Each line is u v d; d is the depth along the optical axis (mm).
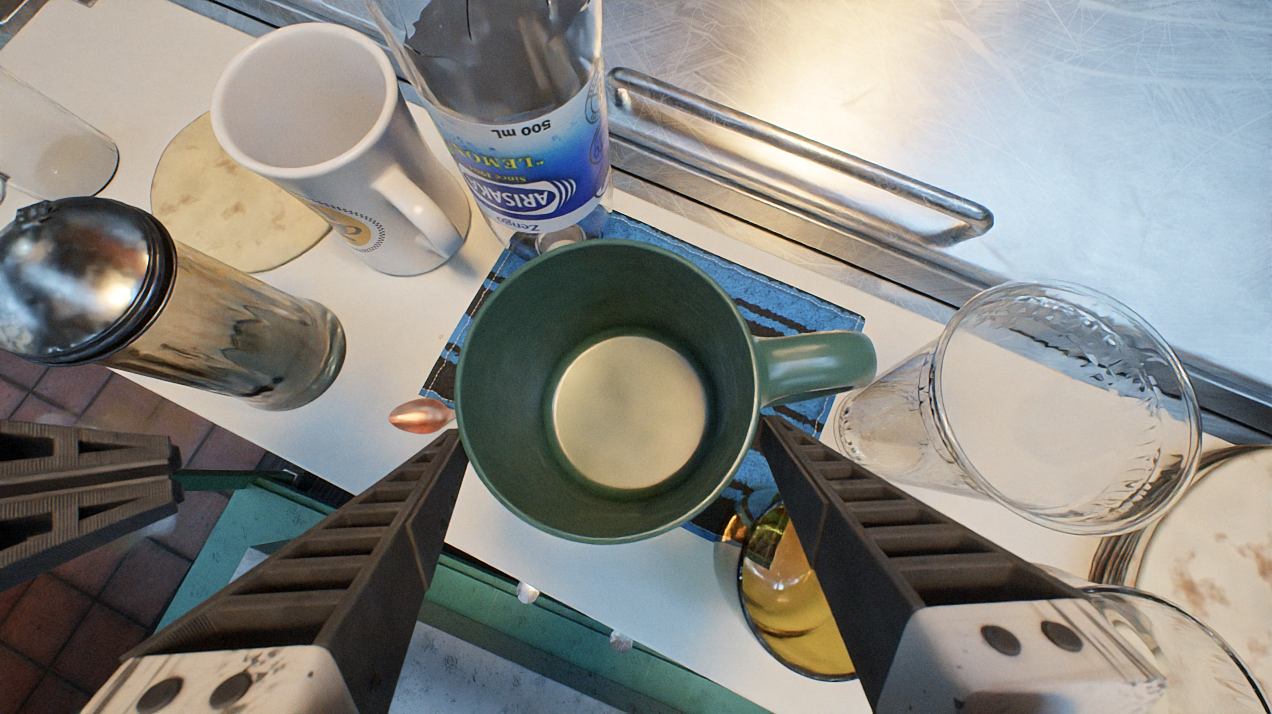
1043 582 80
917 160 305
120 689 66
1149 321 294
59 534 75
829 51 308
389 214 274
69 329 186
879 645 85
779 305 330
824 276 339
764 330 325
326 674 70
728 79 318
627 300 186
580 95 165
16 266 185
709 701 878
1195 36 279
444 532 118
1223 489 281
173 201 350
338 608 77
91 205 199
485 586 923
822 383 141
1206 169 283
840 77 308
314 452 309
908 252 326
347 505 103
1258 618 264
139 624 1116
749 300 330
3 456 76
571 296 169
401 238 297
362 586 81
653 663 892
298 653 70
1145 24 282
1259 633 262
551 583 291
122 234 196
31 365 1261
